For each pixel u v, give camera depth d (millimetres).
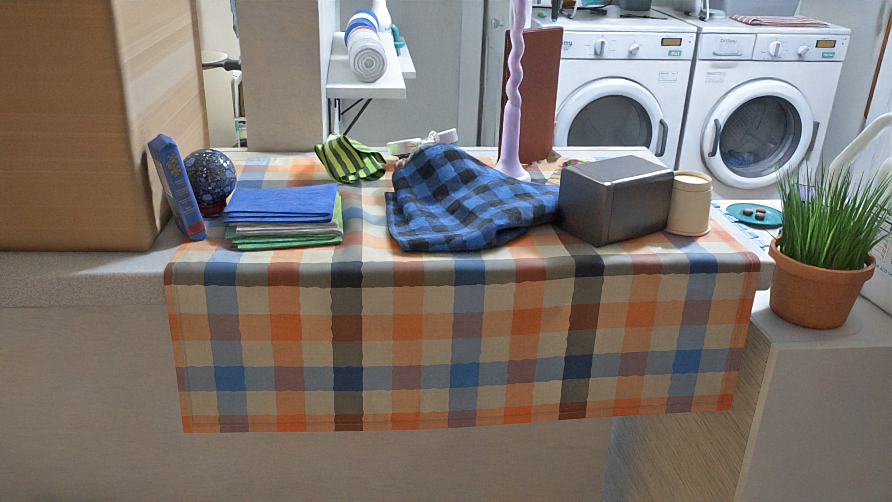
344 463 1248
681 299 834
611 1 3454
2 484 1197
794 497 955
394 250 825
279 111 1108
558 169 1083
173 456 1208
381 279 786
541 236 871
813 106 3084
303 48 1074
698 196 866
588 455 1294
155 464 1211
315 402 840
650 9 3332
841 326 908
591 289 818
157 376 1144
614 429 1419
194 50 986
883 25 3079
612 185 817
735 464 959
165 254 801
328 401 841
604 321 836
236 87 1582
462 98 2585
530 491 1314
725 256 833
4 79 723
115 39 714
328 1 1444
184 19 939
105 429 1174
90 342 1109
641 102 2958
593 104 3413
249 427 846
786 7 3225
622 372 866
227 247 819
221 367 810
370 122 2605
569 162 1057
